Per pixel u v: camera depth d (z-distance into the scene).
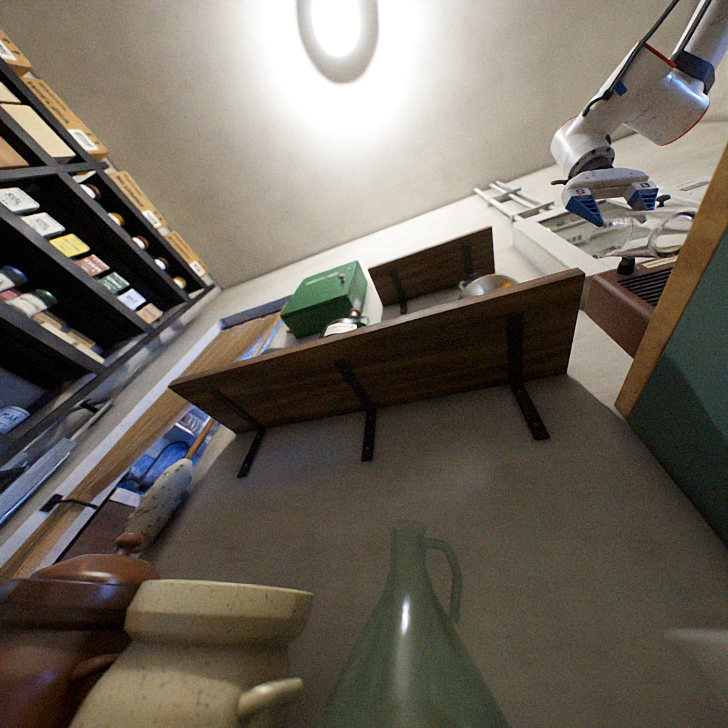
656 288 0.442
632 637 0.318
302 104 1.686
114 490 1.201
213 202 2.110
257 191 2.043
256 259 2.436
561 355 0.566
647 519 0.387
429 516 0.492
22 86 1.260
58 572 0.365
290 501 0.619
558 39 1.462
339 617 0.429
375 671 0.371
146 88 1.661
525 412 0.568
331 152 1.855
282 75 1.599
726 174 0.243
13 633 0.320
